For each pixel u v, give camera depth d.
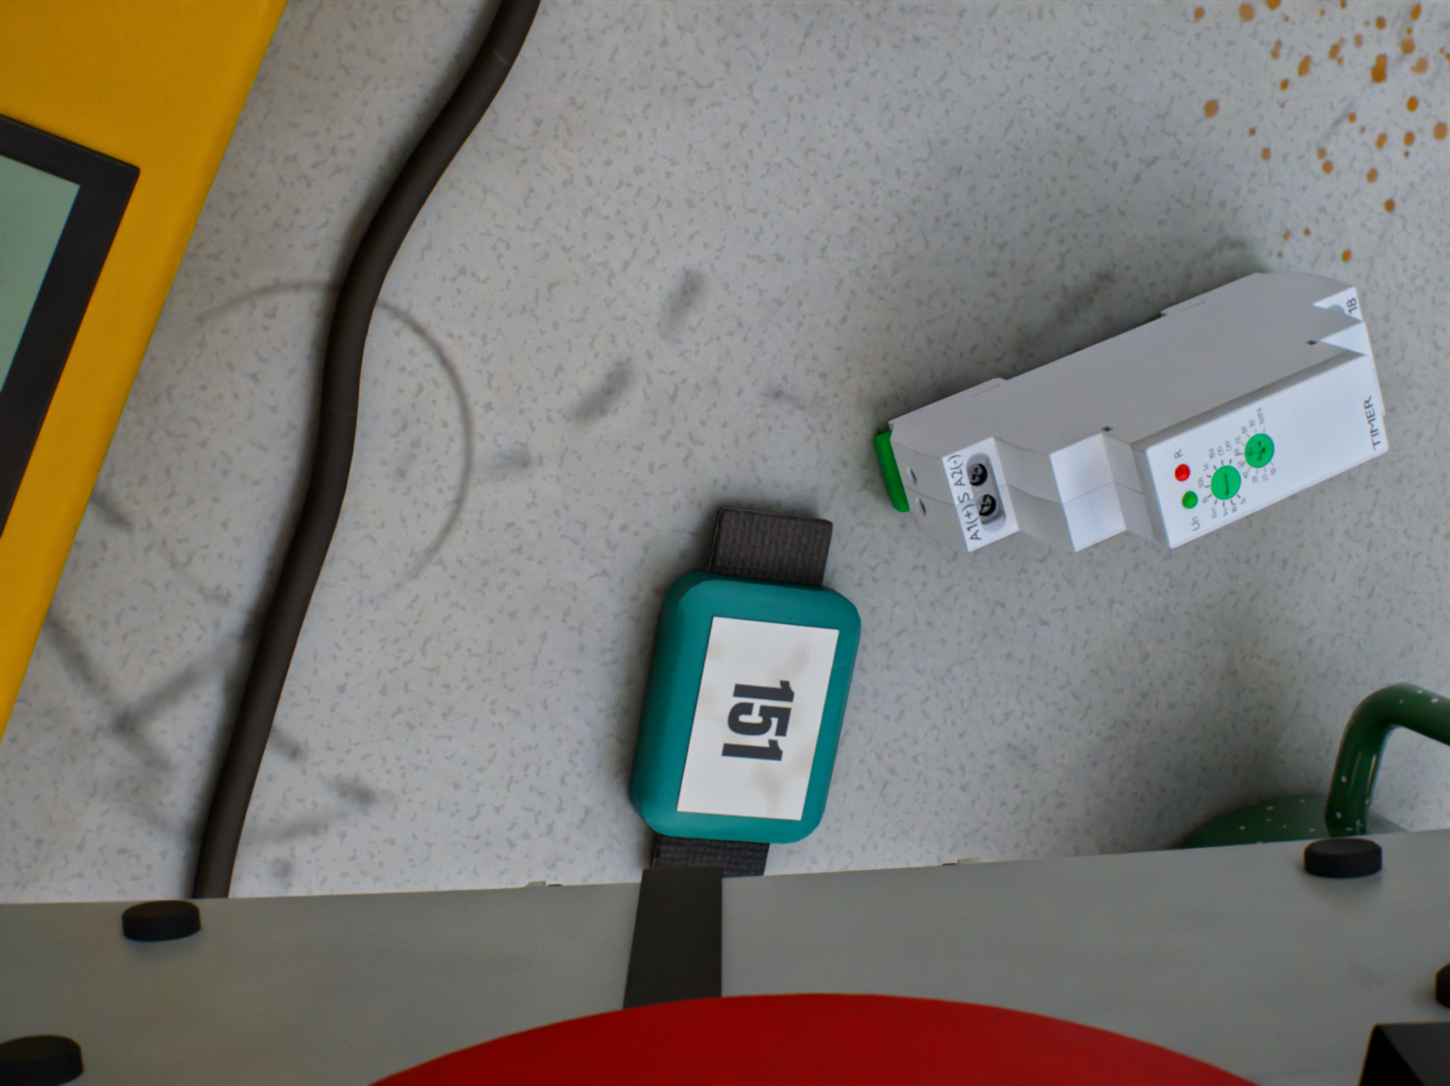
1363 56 0.439
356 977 0.158
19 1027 0.148
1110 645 0.448
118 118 0.294
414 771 0.407
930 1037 0.092
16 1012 0.151
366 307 0.380
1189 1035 0.135
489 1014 0.148
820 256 0.411
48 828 0.387
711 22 0.395
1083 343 0.432
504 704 0.410
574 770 0.417
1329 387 0.376
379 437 0.392
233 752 0.390
